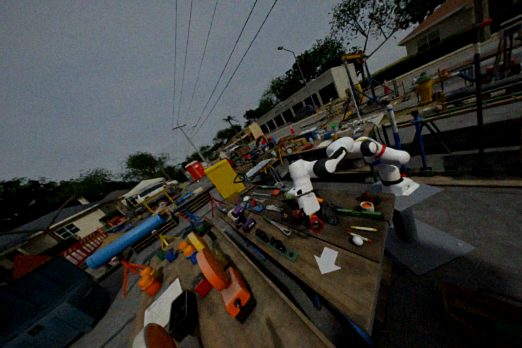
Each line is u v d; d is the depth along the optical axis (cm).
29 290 206.7
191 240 69.3
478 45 99.6
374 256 57.0
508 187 115.8
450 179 143.8
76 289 210.8
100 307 220.6
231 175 432.0
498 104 135.7
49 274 218.1
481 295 70.6
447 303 80.0
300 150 261.3
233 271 63.3
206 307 66.0
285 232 88.5
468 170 143.3
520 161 115.5
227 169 426.1
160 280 101.8
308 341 41.2
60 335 184.6
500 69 244.5
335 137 211.9
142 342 39.1
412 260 103.4
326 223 83.5
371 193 79.0
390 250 115.3
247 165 614.7
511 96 105.6
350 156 82.6
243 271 74.4
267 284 62.1
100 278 340.9
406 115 215.9
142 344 38.7
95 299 222.9
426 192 89.6
